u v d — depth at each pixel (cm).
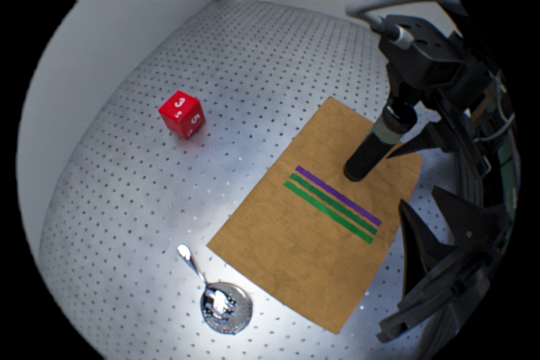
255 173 38.4
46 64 21.3
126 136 40.9
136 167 37.9
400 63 10.5
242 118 43.3
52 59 22.6
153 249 31.8
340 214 35.6
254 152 40.1
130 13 38.4
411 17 10.1
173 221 34.1
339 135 42.3
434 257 9.5
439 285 8.9
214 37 56.1
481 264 8.6
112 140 40.4
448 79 10.2
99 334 22.5
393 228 34.4
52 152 31.8
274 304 29.2
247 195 36.4
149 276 29.8
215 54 52.3
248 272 31.2
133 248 31.5
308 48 54.7
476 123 95.8
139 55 49.6
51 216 31.6
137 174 37.3
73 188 35.1
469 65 10.3
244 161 39.3
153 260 31.0
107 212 33.8
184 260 30.6
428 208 36.3
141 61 51.5
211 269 31.2
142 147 39.8
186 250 31.2
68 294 24.8
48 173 31.5
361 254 32.6
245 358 24.9
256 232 33.9
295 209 35.7
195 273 30.7
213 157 39.4
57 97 28.9
